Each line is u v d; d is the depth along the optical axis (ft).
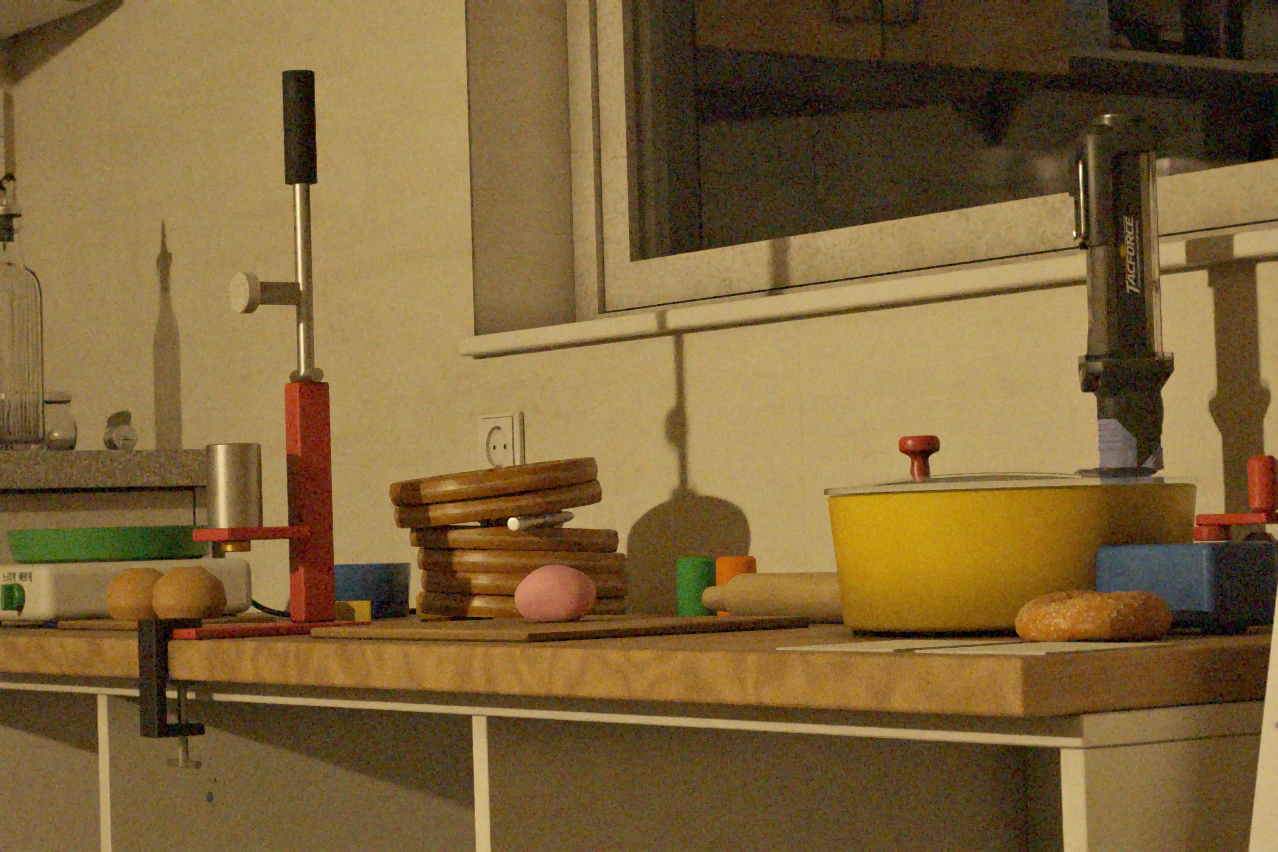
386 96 10.496
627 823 7.095
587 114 10.203
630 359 9.309
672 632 7.027
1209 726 5.467
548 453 9.683
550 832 6.976
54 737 10.497
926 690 5.430
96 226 12.394
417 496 8.390
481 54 10.109
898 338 8.274
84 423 12.498
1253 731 5.528
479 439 9.967
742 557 8.169
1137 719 5.371
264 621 8.976
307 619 8.123
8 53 13.045
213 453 8.010
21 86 12.992
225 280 11.477
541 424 9.715
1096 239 7.025
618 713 6.450
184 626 7.911
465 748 9.152
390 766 9.006
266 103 11.204
